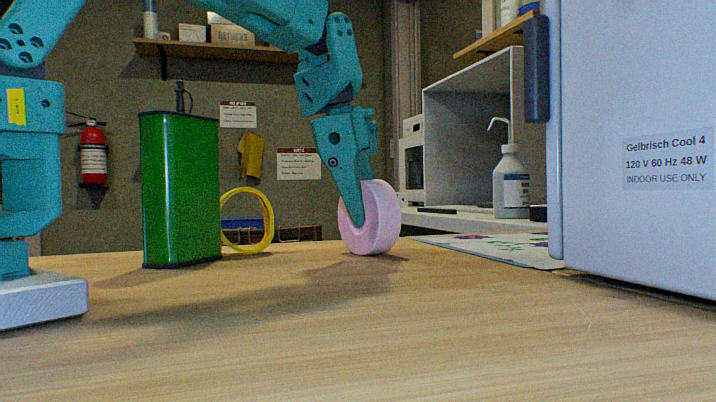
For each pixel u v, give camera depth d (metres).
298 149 2.944
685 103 0.237
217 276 0.357
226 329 0.219
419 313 0.239
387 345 0.191
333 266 0.390
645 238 0.259
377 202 0.427
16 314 0.226
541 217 0.811
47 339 0.213
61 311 0.239
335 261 0.417
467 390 0.148
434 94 1.426
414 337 0.201
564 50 0.313
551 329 0.209
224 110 2.821
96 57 2.638
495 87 1.383
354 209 0.425
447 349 0.185
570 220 0.312
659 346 0.186
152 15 2.509
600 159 0.287
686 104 0.236
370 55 3.071
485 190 1.477
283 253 0.479
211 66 2.802
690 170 0.235
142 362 0.180
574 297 0.267
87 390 0.156
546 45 0.325
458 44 3.242
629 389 0.148
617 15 0.274
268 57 2.780
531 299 0.264
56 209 0.282
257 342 0.199
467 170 1.459
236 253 0.481
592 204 0.294
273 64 2.901
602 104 0.285
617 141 0.275
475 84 1.335
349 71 0.403
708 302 0.253
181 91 0.428
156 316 0.246
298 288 0.306
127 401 0.147
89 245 2.636
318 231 1.723
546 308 0.244
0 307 0.222
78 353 0.193
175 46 2.549
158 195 0.398
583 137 0.299
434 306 0.252
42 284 0.235
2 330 0.223
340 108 0.417
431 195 1.426
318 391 0.149
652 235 0.255
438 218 1.074
